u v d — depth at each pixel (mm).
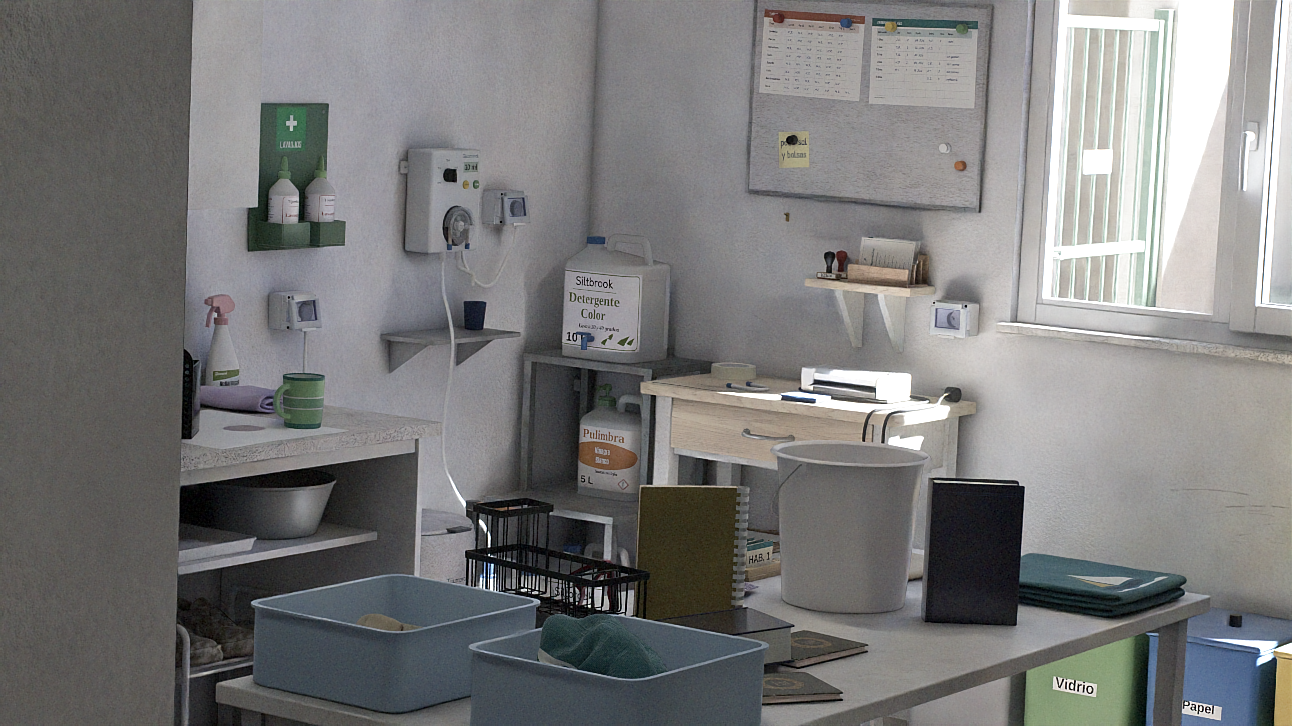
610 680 3980
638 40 7765
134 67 1806
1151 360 6977
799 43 7468
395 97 7200
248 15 6317
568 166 7795
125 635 1851
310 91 6949
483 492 7646
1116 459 7049
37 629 1790
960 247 7253
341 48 7022
